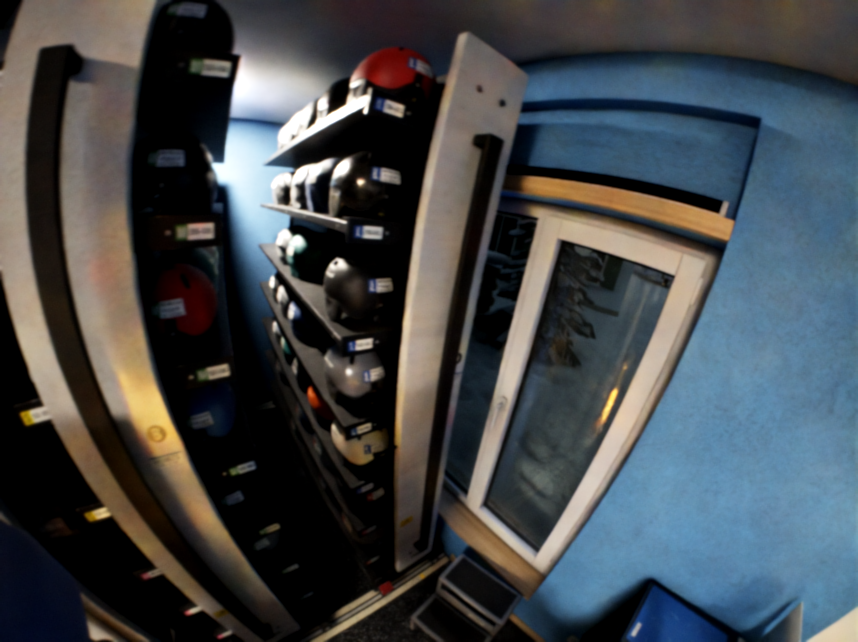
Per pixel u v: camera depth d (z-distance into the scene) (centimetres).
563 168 82.2
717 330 60.3
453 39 64.2
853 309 38.3
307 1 39.7
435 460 108.8
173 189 34.4
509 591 122.4
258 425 216.8
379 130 70.7
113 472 28.7
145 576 43.8
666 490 75.1
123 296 27.6
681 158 59.9
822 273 41.7
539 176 83.3
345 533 139.8
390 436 131.7
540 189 83.0
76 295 20.6
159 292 40.1
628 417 94.5
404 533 128.9
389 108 52.9
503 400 129.8
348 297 78.9
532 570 142.4
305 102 121.3
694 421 67.5
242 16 37.9
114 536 45.6
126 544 64.2
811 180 38.1
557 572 109.9
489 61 54.7
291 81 91.4
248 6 34.6
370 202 69.5
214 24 22.0
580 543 99.2
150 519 36.2
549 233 100.2
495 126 67.2
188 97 31.6
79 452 25.1
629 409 93.8
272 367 203.3
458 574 125.3
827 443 45.3
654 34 43.0
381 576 137.4
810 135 34.7
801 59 27.1
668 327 80.7
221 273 104.4
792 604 49.7
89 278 21.7
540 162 86.7
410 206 90.3
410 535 134.0
